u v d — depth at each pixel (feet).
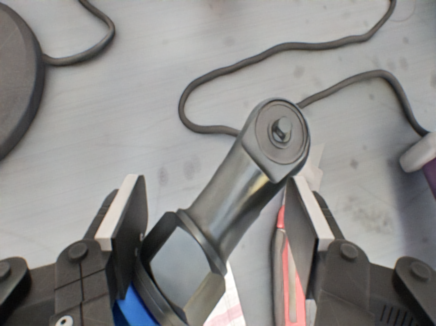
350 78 0.995
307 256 0.308
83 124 0.917
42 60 0.954
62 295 0.219
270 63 1.023
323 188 0.904
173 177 0.886
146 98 0.956
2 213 0.826
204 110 0.956
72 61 0.958
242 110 0.964
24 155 0.877
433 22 1.120
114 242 0.280
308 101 0.964
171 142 0.917
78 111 0.928
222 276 0.356
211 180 0.400
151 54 1.004
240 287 0.808
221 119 0.950
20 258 0.248
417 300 0.225
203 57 1.013
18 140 0.883
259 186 0.380
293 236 0.365
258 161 0.397
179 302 0.321
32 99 0.891
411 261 0.259
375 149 0.953
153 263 0.329
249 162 0.382
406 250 0.865
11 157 0.873
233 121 0.951
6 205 0.833
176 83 0.978
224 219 0.365
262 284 0.814
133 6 1.057
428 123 0.993
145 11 1.054
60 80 0.955
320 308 0.196
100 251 0.257
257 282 0.815
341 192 0.904
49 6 1.035
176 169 0.893
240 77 1.000
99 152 0.894
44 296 0.238
